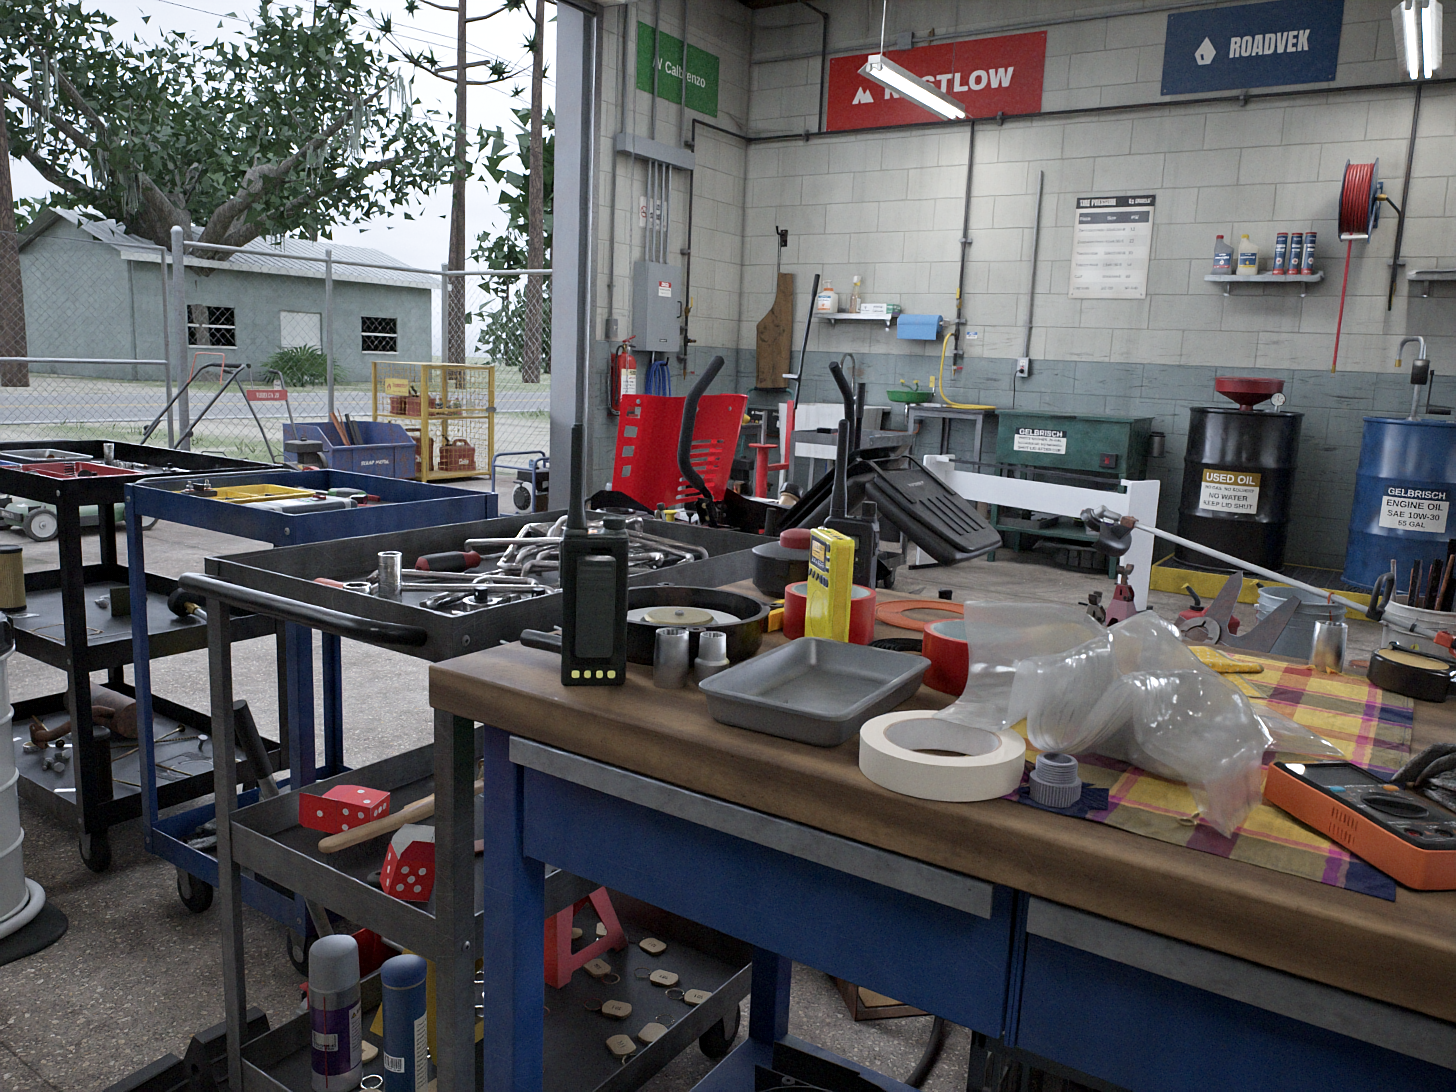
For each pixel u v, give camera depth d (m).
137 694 2.046
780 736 0.795
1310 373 5.891
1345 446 5.838
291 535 1.705
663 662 0.901
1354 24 5.578
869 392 7.398
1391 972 0.549
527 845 0.952
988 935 0.712
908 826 0.697
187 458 2.637
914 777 0.694
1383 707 0.933
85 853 2.232
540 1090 1.044
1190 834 0.655
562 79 6.291
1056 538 6.416
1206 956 0.609
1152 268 6.283
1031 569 6.233
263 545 5.959
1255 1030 0.624
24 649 2.218
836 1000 1.915
